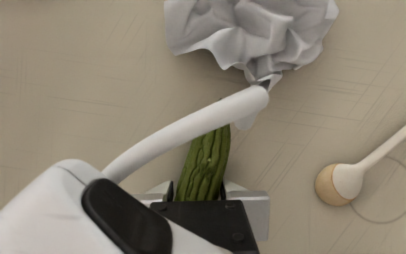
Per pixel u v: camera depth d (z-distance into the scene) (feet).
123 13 0.823
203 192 0.685
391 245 0.794
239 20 0.790
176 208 0.542
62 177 0.232
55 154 0.811
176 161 0.807
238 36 0.764
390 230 0.795
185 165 0.732
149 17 0.822
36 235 0.218
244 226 0.479
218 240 0.442
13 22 0.825
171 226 0.292
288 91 0.811
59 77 0.819
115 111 0.814
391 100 0.807
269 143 0.806
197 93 0.813
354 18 0.816
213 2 0.775
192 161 0.691
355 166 0.755
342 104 0.808
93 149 0.811
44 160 0.811
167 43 0.773
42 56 0.821
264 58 0.747
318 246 0.796
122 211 0.257
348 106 0.808
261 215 0.608
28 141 0.813
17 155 0.812
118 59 0.819
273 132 0.807
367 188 0.800
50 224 0.216
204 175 0.685
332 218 0.798
